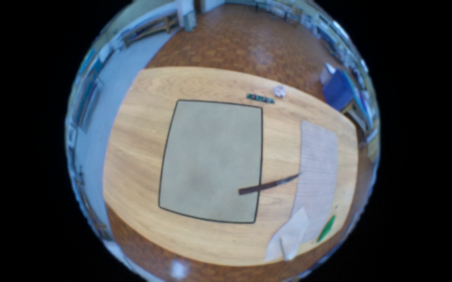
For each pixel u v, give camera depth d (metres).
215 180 0.373
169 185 0.364
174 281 0.464
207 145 0.407
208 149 0.403
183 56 1.630
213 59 1.579
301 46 1.952
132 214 0.316
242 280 0.605
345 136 0.420
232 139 0.413
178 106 0.452
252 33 1.927
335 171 0.363
